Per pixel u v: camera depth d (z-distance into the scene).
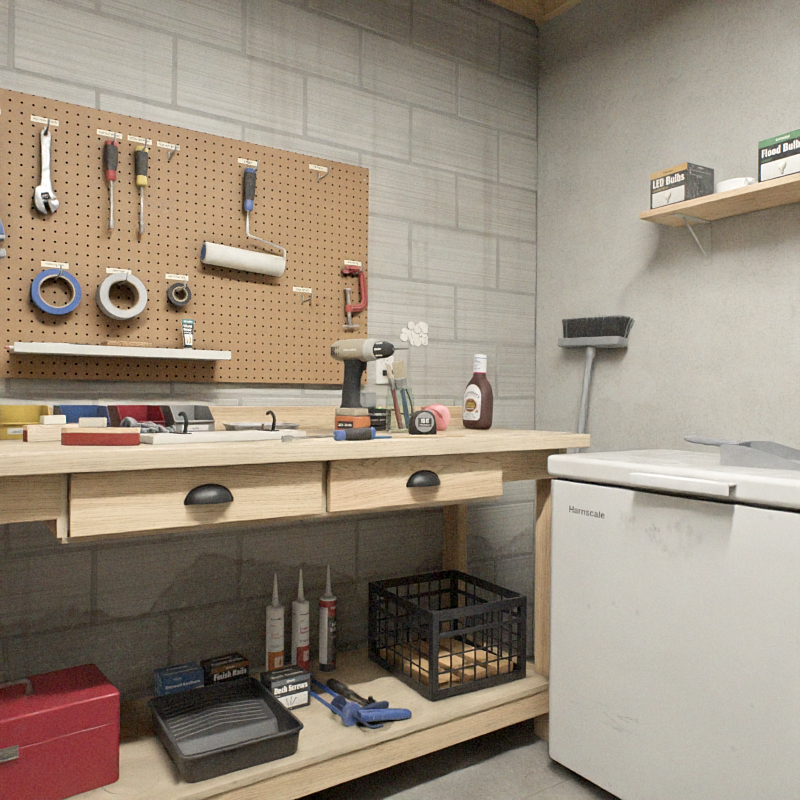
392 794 1.781
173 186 1.936
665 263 2.266
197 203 1.973
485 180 2.596
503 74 2.639
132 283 1.822
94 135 1.822
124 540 1.891
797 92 1.928
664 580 1.600
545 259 2.703
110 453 1.301
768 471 1.519
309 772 1.601
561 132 2.640
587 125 2.537
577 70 2.577
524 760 1.953
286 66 2.149
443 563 2.472
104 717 1.466
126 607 1.896
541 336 2.718
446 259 2.496
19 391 1.750
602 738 1.742
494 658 2.103
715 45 2.129
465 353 2.546
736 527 1.460
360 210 2.270
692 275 2.187
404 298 2.395
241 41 2.067
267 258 2.028
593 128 2.514
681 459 1.793
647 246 2.323
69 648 1.818
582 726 1.795
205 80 2.009
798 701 1.355
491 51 2.608
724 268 2.100
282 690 1.812
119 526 1.341
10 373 1.719
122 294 1.863
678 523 1.572
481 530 2.592
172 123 1.956
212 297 1.999
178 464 1.371
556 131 2.661
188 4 1.980
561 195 2.637
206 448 1.402
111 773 1.475
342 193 2.232
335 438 1.620
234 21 2.055
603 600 1.743
